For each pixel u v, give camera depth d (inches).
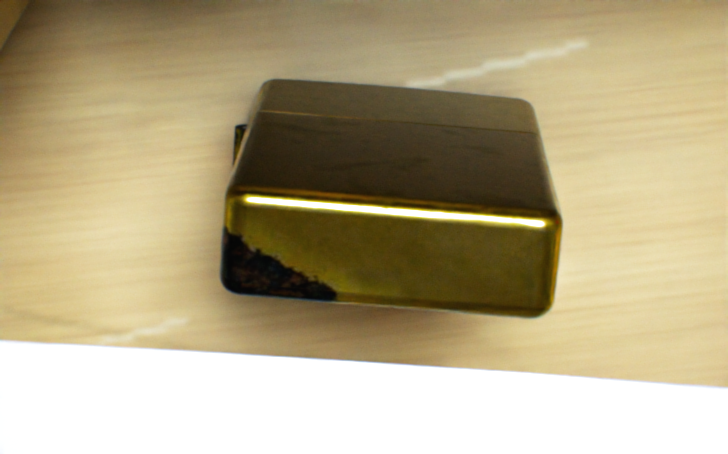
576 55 10.24
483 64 10.22
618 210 10.52
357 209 8.13
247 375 2.87
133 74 10.13
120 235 10.41
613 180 10.47
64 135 10.21
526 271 8.20
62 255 10.42
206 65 10.14
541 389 2.91
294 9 10.07
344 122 9.33
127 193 10.33
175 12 10.04
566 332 10.73
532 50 10.22
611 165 10.44
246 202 8.13
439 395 2.84
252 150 8.70
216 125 10.24
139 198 10.35
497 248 8.17
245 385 2.82
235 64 10.15
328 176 8.39
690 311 10.74
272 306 10.58
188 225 10.41
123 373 2.83
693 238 10.60
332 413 2.72
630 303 10.70
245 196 8.13
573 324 10.72
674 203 10.53
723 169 10.49
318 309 10.61
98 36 10.06
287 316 10.61
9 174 10.26
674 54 10.27
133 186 10.32
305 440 2.60
